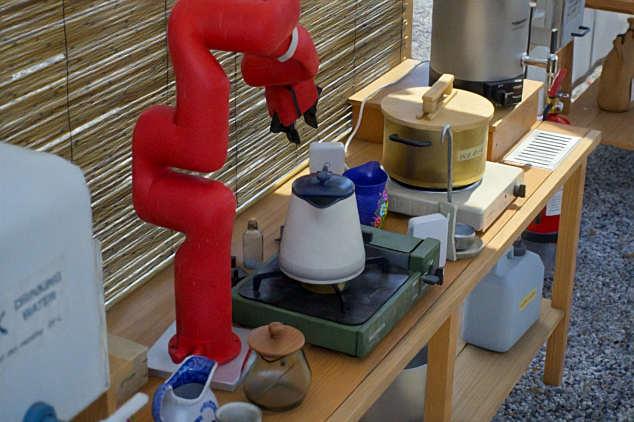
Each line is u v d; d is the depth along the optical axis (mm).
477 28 2975
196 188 2066
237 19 1999
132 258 2403
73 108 2145
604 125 4522
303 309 2235
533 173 2983
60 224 1379
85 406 1496
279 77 2364
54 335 1408
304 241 2235
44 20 2024
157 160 2072
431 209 2690
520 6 2988
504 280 3154
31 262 1345
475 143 2699
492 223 2731
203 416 1959
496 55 3004
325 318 2209
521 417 3375
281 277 2342
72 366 1452
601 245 4331
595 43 5572
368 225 2636
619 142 4376
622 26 5884
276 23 2009
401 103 2762
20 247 1323
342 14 3014
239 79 2639
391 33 3301
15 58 1980
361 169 2685
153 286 2449
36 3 1999
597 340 3744
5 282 1312
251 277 2340
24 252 1331
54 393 1430
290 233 2254
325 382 2151
